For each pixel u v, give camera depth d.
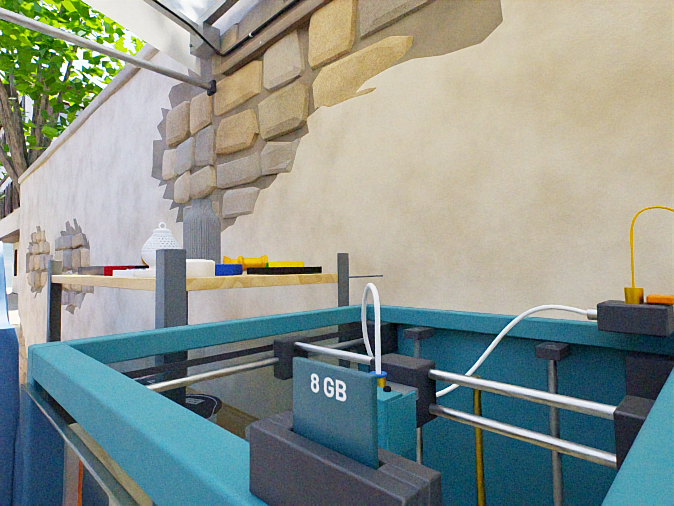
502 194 0.699
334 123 0.992
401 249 0.848
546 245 0.647
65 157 3.066
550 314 0.642
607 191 0.589
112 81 2.194
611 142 0.588
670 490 0.095
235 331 0.385
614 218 0.583
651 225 0.553
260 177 1.248
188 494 0.107
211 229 0.750
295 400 0.090
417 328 0.455
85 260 2.628
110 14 1.236
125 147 2.110
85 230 2.615
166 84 1.735
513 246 0.685
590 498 0.363
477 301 0.729
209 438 0.124
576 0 0.625
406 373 0.290
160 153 1.807
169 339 0.339
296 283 0.680
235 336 0.385
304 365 0.088
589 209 0.604
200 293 1.492
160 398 0.163
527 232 0.669
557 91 0.639
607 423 0.354
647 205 0.556
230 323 0.382
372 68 0.908
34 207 3.964
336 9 0.992
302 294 1.072
